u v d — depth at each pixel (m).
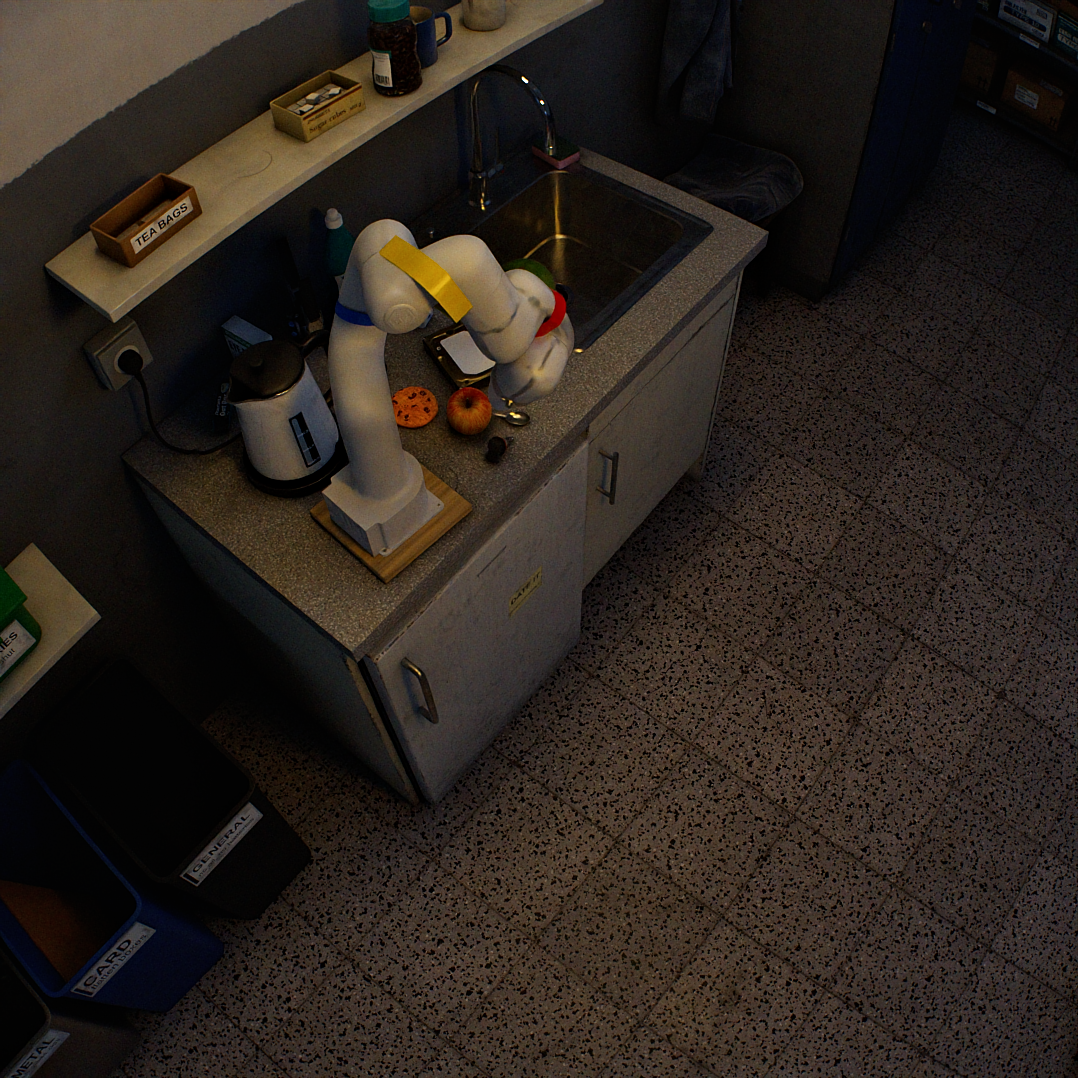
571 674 2.306
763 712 2.231
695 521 2.531
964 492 2.555
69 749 1.758
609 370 1.623
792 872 2.018
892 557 2.449
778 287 3.017
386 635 1.446
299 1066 1.816
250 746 2.227
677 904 1.994
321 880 2.047
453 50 1.468
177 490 1.519
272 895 1.990
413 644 1.503
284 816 2.131
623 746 2.201
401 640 1.457
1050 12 2.962
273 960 1.947
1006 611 2.345
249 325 1.580
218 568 1.645
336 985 1.917
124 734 1.891
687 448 2.326
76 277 1.192
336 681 1.623
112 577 1.716
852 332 2.901
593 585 2.437
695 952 1.934
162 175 1.231
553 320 1.216
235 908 1.854
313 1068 1.814
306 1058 1.826
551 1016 1.872
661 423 2.052
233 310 1.605
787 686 2.265
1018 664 2.260
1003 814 2.050
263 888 1.920
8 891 1.652
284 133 1.348
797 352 2.856
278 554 1.444
